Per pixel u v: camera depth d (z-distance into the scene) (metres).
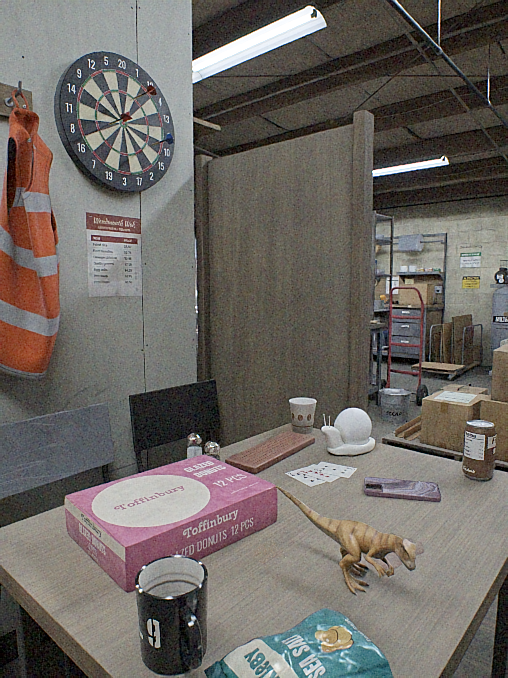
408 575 0.673
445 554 0.725
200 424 1.812
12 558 0.715
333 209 1.518
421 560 0.710
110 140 1.531
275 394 1.747
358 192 1.417
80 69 1.434
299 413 1.320
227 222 1.835
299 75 3.737
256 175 1.718
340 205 1.500
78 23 1.455
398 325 6.871
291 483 0.999
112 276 1.616
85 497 0.777
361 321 1.450
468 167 6.027
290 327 1.674
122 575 0.638
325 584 0.655
